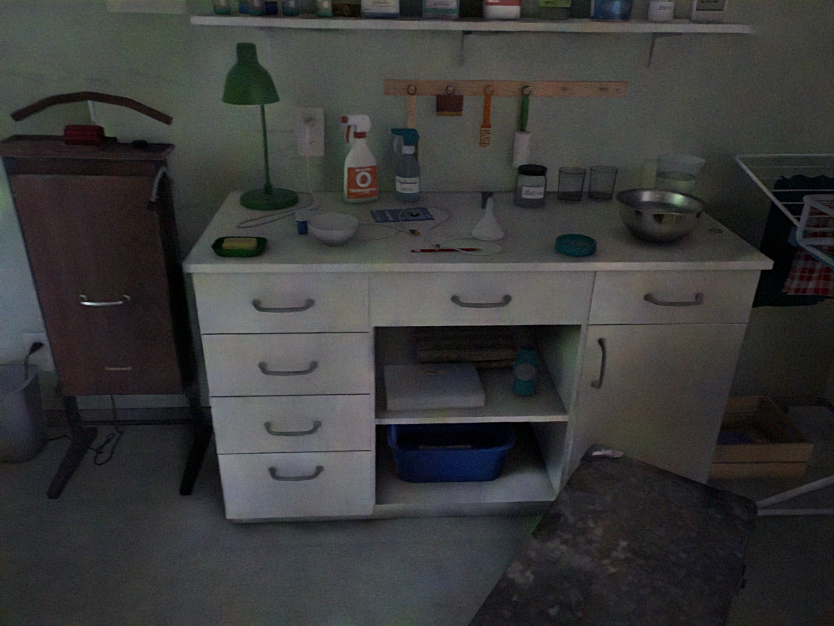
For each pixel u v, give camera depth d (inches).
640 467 68.45
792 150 84.65
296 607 69.08
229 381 67.77
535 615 52.39
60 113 77.69
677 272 65.37
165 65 76.06
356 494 75.09
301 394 68.96
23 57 74.96
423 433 88.72
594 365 69.49
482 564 74.50
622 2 69.14
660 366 70.01
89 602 69.38
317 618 67.95
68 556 74.69
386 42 76.31
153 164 73.71
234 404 69.00
